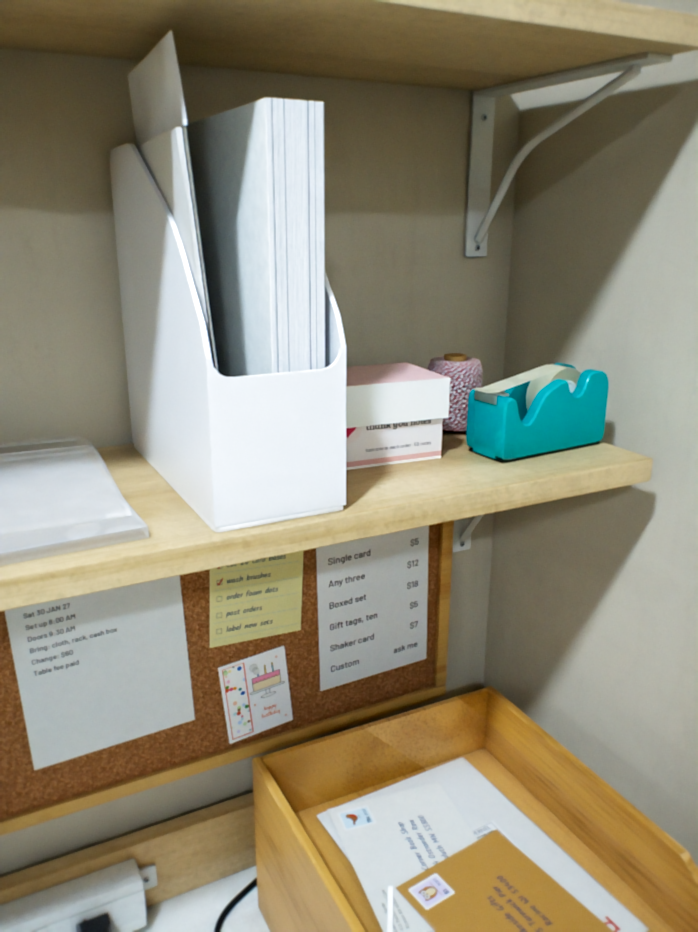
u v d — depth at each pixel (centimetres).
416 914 60.6
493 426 58.7
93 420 62.2
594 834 67.1
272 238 43.4
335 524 48.5
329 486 48.3
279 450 46.0
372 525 49.8
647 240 61.8
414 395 57.4
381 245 69.7
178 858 73.7
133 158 50.2
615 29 48.1
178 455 50.5
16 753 65.7
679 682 65.1
